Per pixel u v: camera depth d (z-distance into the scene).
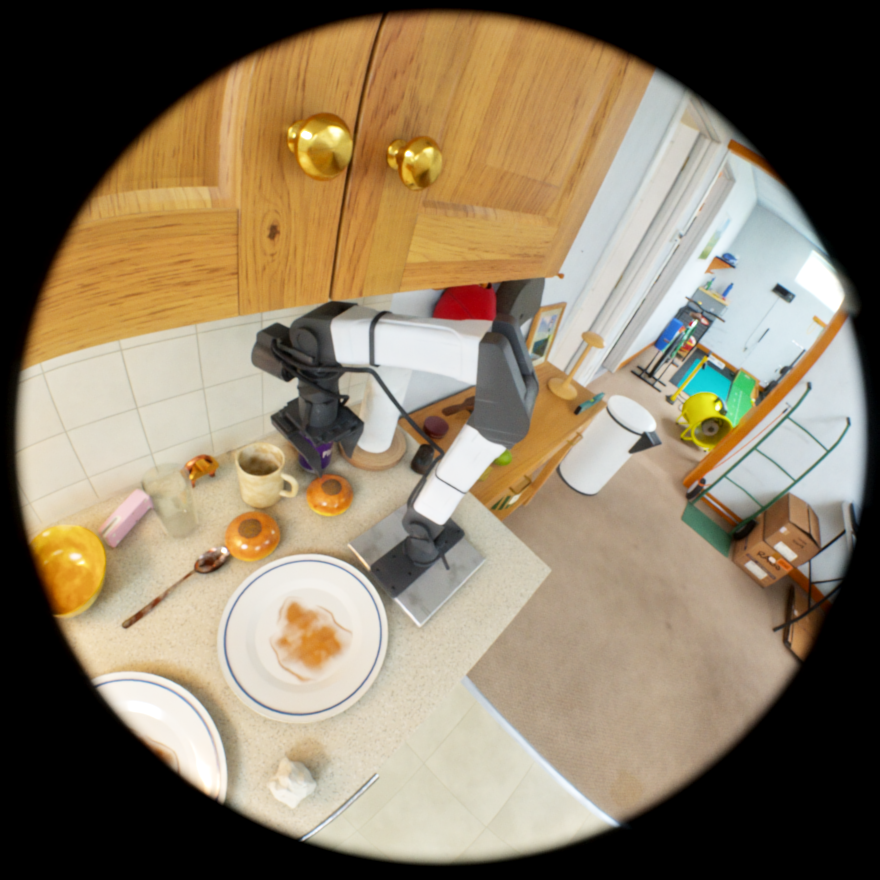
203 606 0.523
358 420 0.615
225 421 0.686
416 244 0.307
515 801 1.113
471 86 0.240
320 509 0.686
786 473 2.139
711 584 2.128
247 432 0.747
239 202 0.188
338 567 0.617
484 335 0.375
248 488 0.626
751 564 2.247
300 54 0.152
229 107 0.154
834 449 2.016
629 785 1.216
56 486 0.493
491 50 0.225
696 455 3.216
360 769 0.440
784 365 5.115
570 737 1.320
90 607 0.458
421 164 0.219
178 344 0.524
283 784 0.370
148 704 0.399
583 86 0.307
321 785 0.413
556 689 1.447
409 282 0.332
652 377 4.175
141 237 0.163
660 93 0.982
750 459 2.423
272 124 0.171
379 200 0.252
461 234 0.338
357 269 0.280
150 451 0.600
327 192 0.221
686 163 1.865
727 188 2.635
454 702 1.312
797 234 4.337
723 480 2.596
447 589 0.653
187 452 0.663
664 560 2.159
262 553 0.593
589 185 0.437
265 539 0.597
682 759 1.324
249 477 0.603
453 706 1.301
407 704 0.517
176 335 0.513
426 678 0.551
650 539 2.254
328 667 0.517
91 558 0.489
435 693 0.539
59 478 0.491
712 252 3.967
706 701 1.556
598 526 2.200
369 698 0.508
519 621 1.625
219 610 0.527
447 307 0.879
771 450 2.309
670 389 4.123
